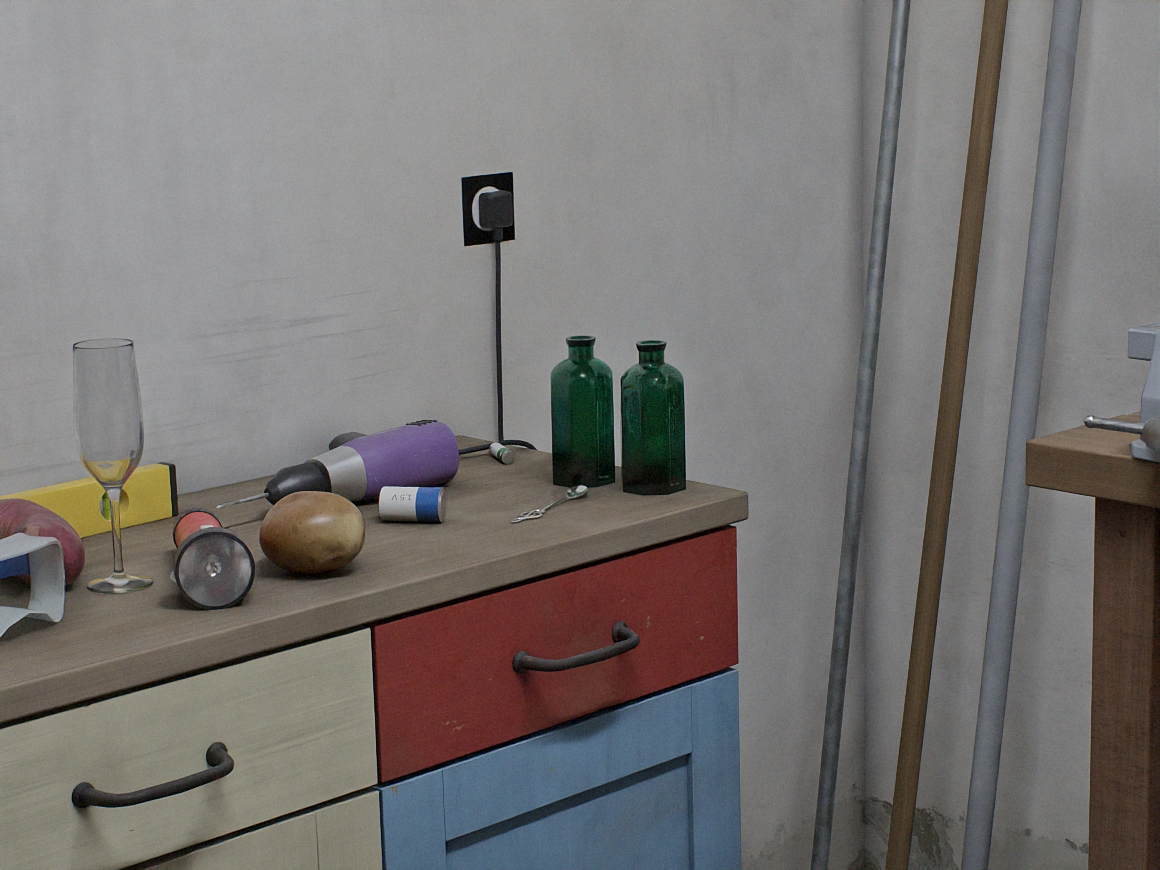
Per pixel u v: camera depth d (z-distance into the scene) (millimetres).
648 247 2862
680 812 2378
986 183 2850
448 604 2118
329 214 2521
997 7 2827
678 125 2871
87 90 2297
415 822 2119
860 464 2944
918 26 3019
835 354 3132
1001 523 2790
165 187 2373
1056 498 2981
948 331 2867
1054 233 2755
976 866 2819
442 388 2662
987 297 3009
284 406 2512
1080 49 2849
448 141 2622
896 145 2912
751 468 3044
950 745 3171
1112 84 2824
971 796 2820
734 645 2390
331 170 2515
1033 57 2900
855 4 3070
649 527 2276
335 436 2565
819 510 3150
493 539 2205
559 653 2218
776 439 3071
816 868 2996
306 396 2531
